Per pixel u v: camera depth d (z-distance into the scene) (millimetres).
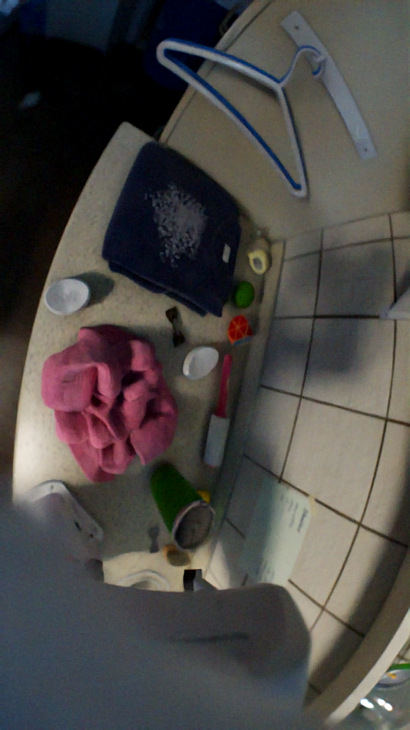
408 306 240
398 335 271
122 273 363
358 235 371
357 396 328
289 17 90
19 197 752
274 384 515
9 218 740
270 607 68
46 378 294
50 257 935
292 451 425
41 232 880
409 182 199
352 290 374
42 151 768
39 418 323
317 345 433
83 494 378
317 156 299
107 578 407
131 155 369
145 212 357
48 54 500
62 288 313
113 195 364
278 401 493
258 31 131
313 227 478
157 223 375
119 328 404
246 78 217
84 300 335
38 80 558
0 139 548
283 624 52
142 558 462
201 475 543
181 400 494
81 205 330
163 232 383
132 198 344
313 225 472
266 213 518
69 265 335
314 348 438
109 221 346
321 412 389
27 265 860
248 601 77
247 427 537
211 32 627
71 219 327
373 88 117
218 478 571
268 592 80
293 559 337
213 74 225
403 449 226
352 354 354
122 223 339
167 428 425
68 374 302
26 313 890
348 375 353
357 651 132
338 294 405
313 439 389
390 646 53
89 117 887
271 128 293
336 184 329
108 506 410
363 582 206
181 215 405
